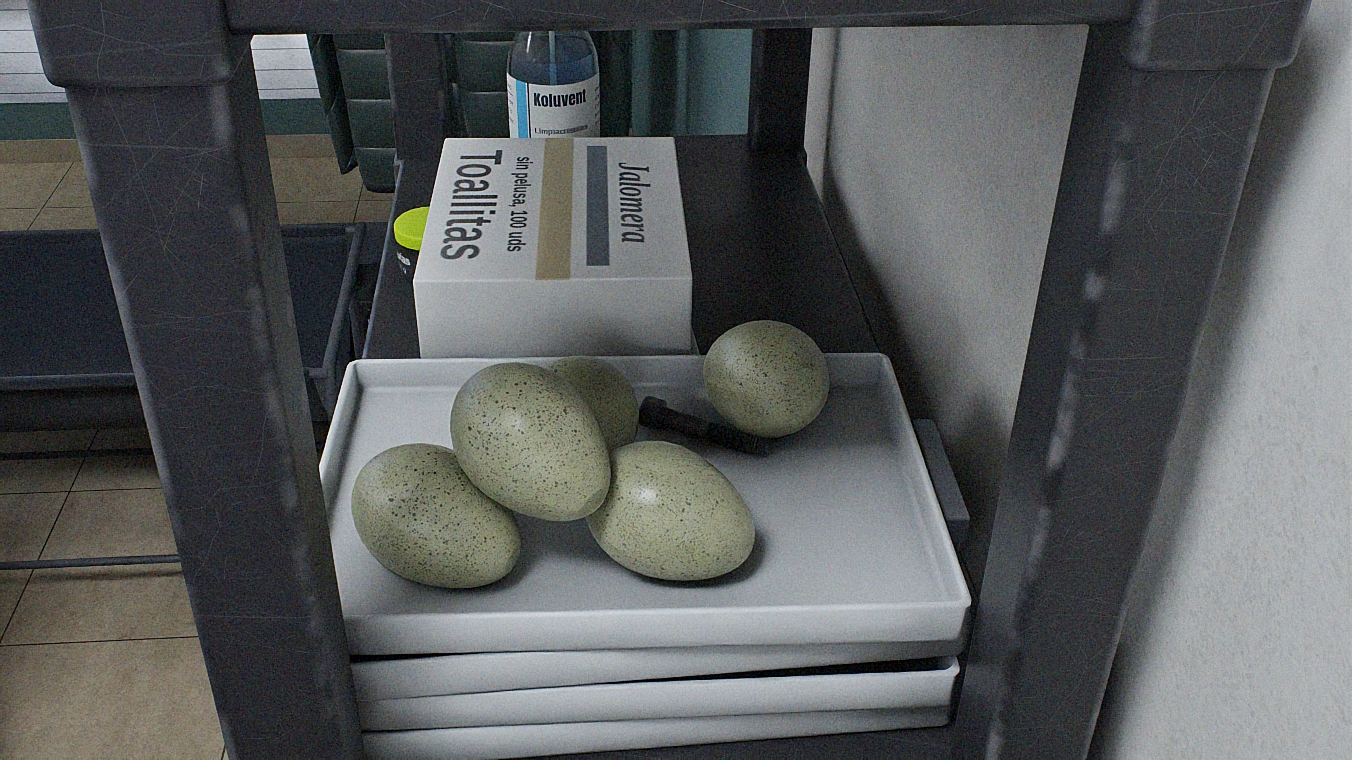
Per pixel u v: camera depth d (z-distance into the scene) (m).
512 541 0.583
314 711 0.509
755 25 0.380
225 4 0.363
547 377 0.566
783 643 0.573
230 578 0.470
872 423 0.707
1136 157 0.409
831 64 1.165
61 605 2.523
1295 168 0.438
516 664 0.571
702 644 0.571
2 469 2.865
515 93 1.028
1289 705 0.453
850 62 1.090
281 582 0.473
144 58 0.364
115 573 2.599
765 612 0.562
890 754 0.611
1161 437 0.470
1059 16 0.385
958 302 0.816
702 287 0.965
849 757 0.609
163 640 2.451
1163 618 0.547
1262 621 0.469
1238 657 0.487
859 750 0.613
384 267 0.983
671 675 0.586
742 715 0.604
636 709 0.591
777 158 1.153
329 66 2.017
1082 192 0.436
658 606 0.589
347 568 0.606
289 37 2.515
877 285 1.023
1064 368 0.457
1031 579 0.504
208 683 2.366
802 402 0.657
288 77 2.529
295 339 0.459
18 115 4.064
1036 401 0.485
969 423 0.802
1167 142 0.407
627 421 0.636
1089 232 0.432
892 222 0.971
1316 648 0.435
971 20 0.384
